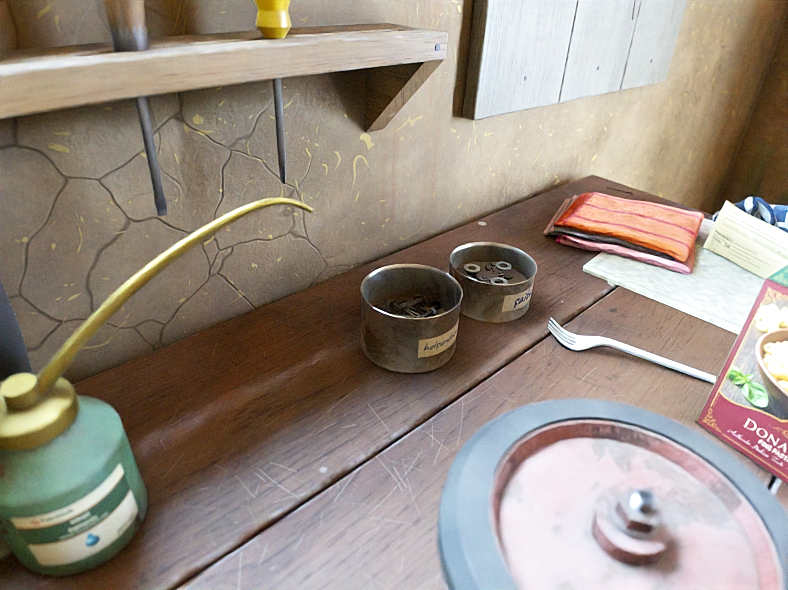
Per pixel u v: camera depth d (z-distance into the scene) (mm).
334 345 453
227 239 466
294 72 355
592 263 590
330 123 489
